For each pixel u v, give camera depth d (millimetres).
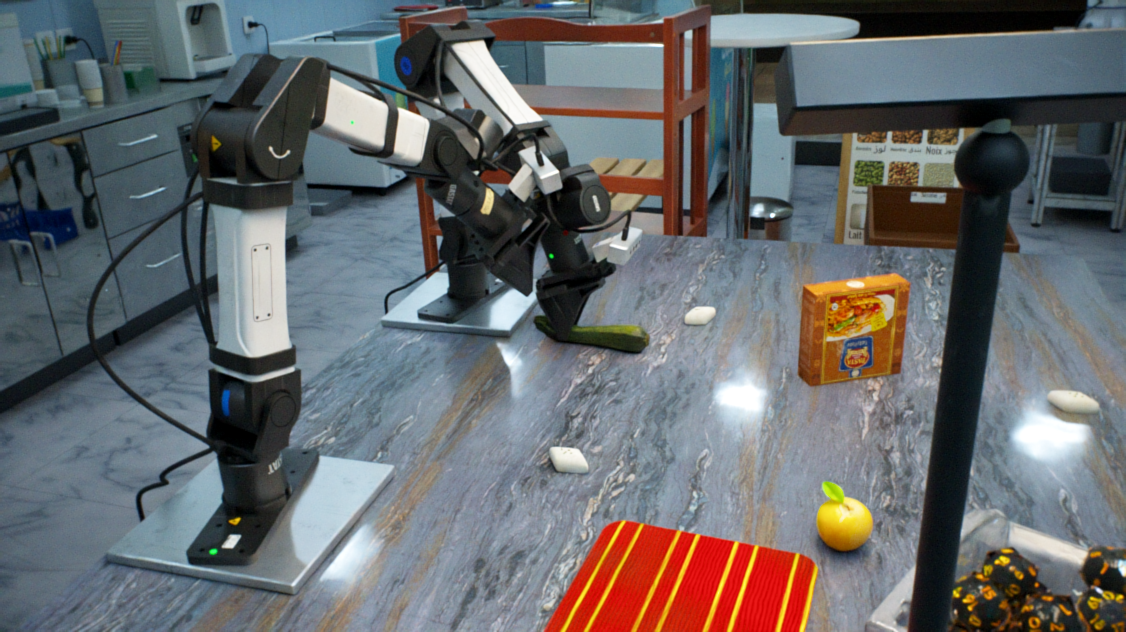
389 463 1083
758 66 9149
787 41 2489
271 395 937
